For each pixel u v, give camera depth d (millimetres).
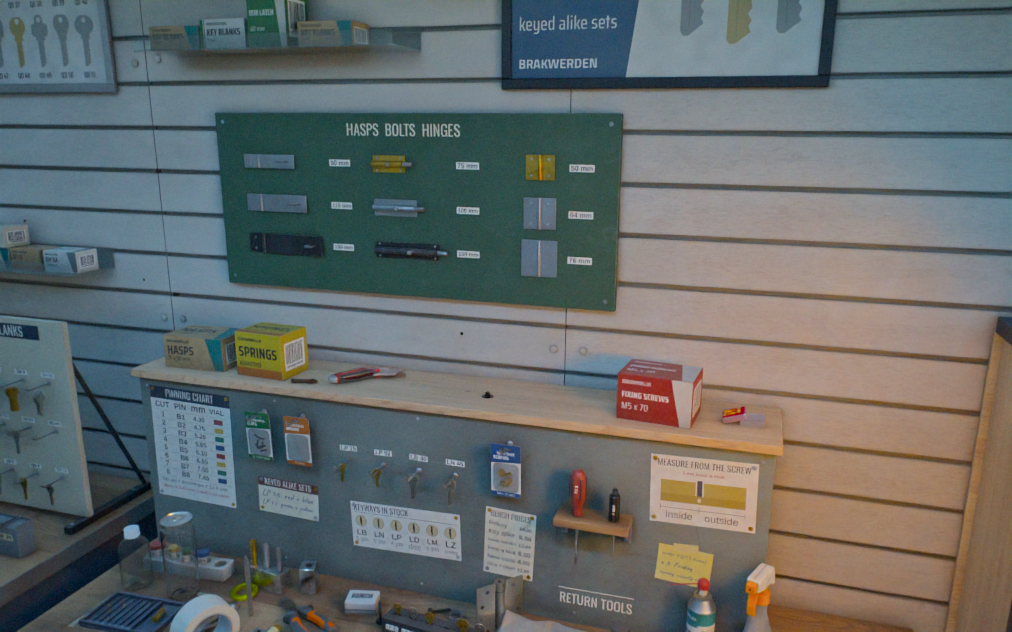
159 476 1768
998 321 1329
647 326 1542
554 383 1631
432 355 1703
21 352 1751
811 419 1487
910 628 1523
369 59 1588
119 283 1920
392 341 1725
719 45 1376
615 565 1471
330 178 1658
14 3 1811
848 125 1350
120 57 1767
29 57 1834
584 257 1530
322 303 1757
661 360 1550
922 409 1432
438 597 1611
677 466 1387
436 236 1615
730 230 1451
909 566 1495
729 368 1512
